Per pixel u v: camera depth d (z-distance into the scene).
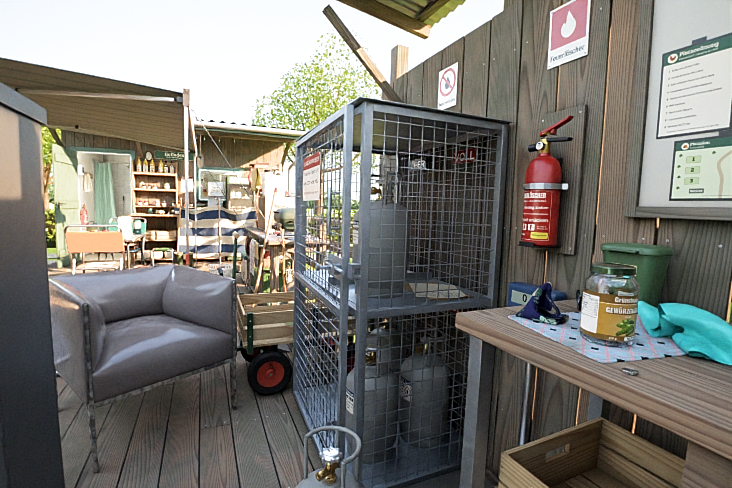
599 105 1.094
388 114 1.218
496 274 1.461
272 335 2.097
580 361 0.565
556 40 1.219
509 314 0.821
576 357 0.580
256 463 1.544
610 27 1.063
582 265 1.155
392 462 1.494
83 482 1.384
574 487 0.894
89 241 3.432
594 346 0.625
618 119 1.042
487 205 1.507
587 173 1.135
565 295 1.152
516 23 1.380
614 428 0.930
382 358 1.908
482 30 1.553
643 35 0.947
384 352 1.903
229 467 1.512
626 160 1.025
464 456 0.844
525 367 1.266
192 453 1.588
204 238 5.799
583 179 1.148
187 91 2.542
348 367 2.266
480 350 0.793
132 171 6.593
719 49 0.806
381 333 1.959
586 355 0.586
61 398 1.979
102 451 1.569
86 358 1.388
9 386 0.931
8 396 0.924
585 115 1.128
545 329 0.713
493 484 1.354
